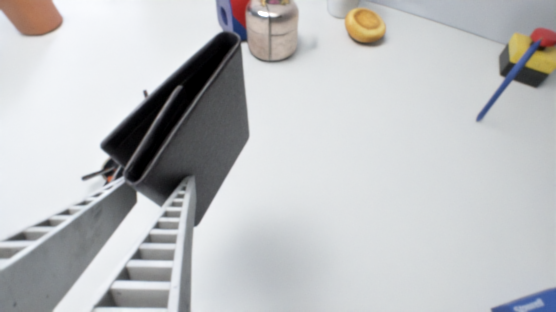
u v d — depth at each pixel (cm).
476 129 40.7
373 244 30.4
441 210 32.9
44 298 8.2
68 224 9.4
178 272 7.2
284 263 29.0
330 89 43.9
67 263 9.2
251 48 46.3
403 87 45.1
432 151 37.9
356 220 32.0
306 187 34.1
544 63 43.7
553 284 28.1
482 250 30.1
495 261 29.4
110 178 31.4
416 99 43.6
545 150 39.0
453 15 55.7
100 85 42.9
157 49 48.5
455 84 46.4
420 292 27.5
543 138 40.3
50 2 49.6
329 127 39.6
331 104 42.1
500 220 32.3
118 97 41.5
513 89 46.7
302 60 47.7
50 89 42.2
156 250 8.3
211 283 27.5
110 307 6.4
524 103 44.7
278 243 30.2
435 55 50.9
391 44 51.9
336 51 49.7
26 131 37.2
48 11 49.3
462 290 27.6
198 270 28.1
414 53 50.8
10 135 36.7
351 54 49.4
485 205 33.4
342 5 53.3
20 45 48.5
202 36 50.9
